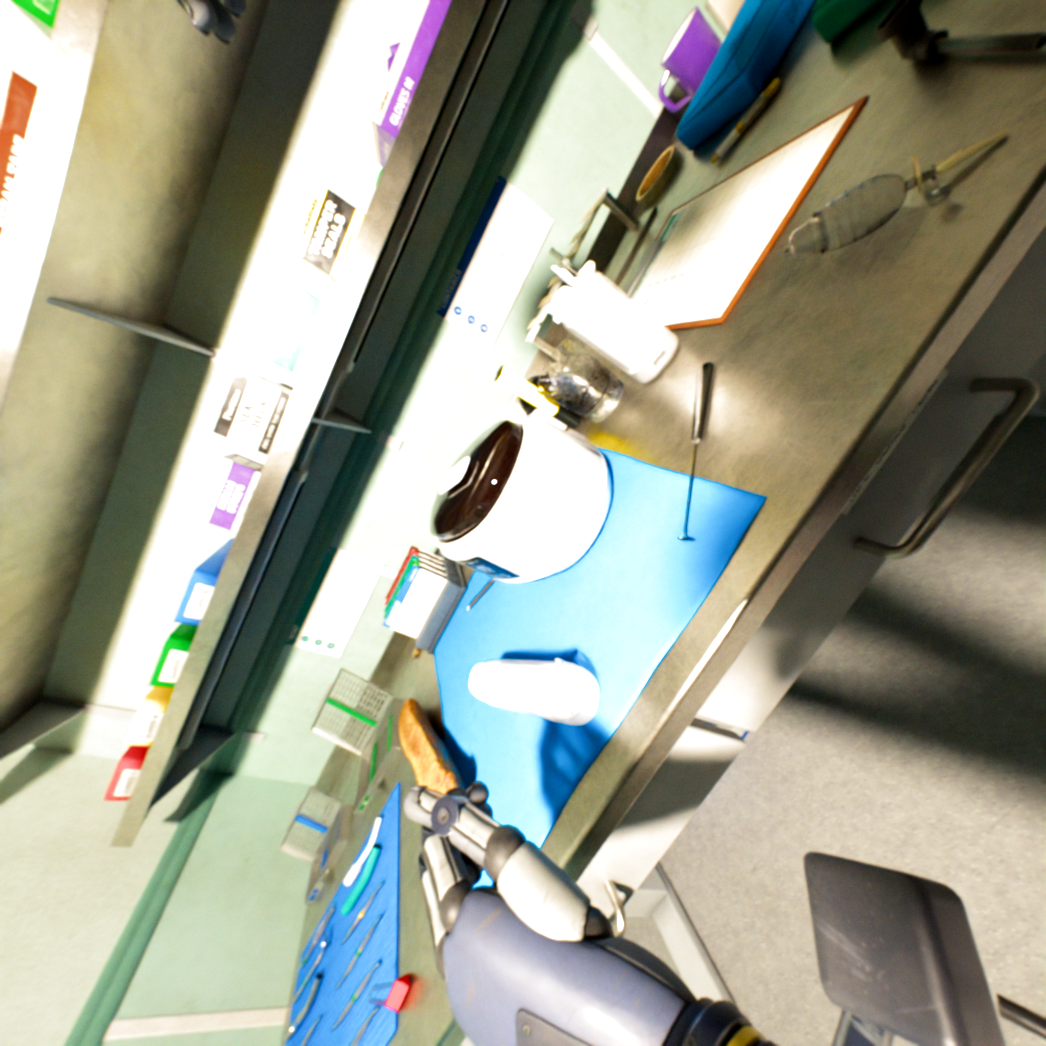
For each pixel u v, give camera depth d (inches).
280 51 26.59
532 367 34.92
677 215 24.64
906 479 12.29
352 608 40.88
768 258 15.89
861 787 33.30
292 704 42.91
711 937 38.15
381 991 18.94
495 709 20.23
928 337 9.69
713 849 40.97
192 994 29.08
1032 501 31.33
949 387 11.48
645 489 16.79
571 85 31.35
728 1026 4.99
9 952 26.87
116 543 33.57
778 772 38.75
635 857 15.36
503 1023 5.81
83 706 37.05
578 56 30.86
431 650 32.28
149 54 19.50
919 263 10.56
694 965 36.80
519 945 6.03
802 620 13.24
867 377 10.55
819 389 11.64
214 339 30.76
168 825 37.09
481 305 34.70
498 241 33.43
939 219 10.56
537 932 6.12
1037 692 27.57
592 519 17.14
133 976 28.50
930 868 28.55
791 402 12.29
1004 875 25.87
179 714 29.36
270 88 27.04
